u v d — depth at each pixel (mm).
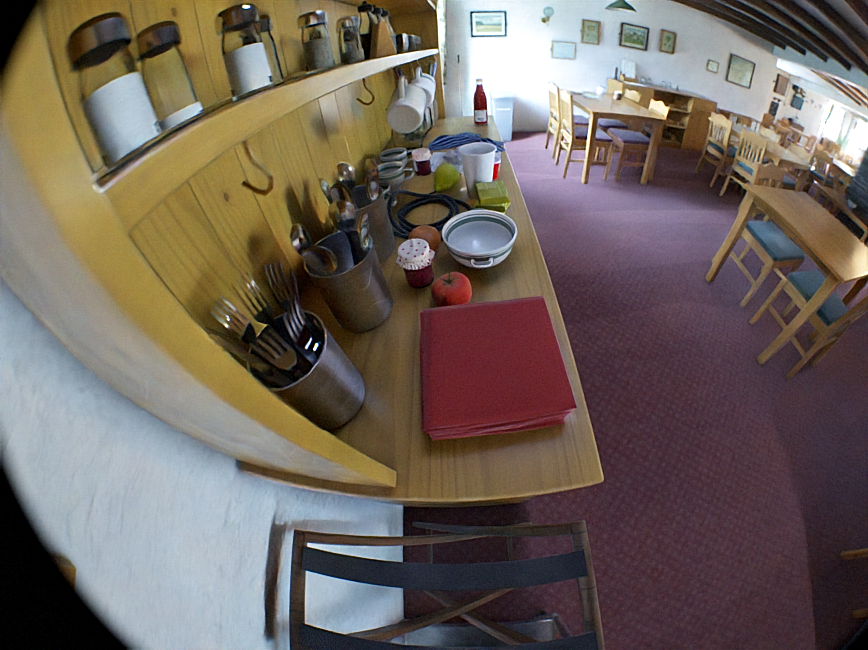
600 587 604
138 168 53
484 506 884
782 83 4634
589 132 2360
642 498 843
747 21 2045
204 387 76
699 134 3540
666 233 2104
